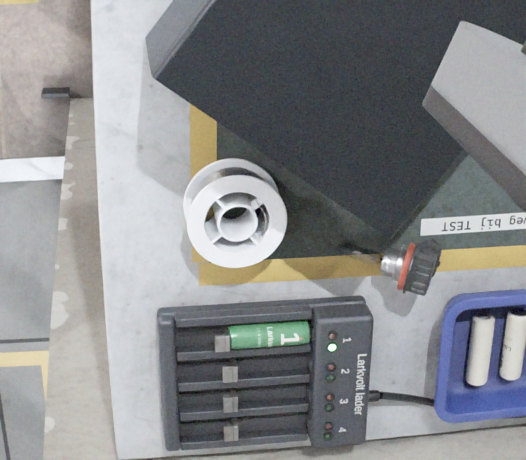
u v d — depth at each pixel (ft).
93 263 3.046
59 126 4.629
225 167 1.907
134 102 1.831
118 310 1.992
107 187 1.885
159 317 1.961
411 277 1.984
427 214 2.054
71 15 4.435
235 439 2.069
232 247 1.911
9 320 4.965
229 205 1.853
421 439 2.296
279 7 1.530
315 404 2.059
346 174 1.666
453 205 2.059
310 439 2.111
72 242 3.175
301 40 1.558
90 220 3.338
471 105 0.215
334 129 1.630
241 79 1.563
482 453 2.253
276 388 2.098
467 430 2.335
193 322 1.963
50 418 2.291
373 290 2.099
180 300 2.013
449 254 2.102
